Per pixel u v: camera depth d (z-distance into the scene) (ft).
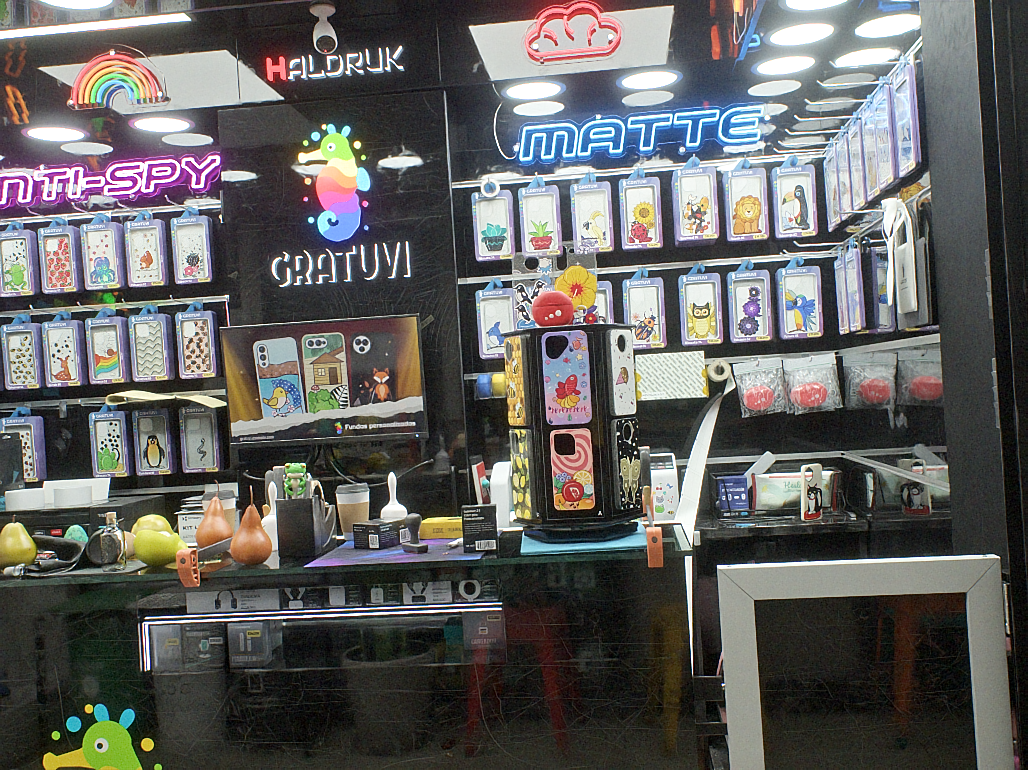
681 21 9.211
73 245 10.361
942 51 6.166
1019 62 4.909
